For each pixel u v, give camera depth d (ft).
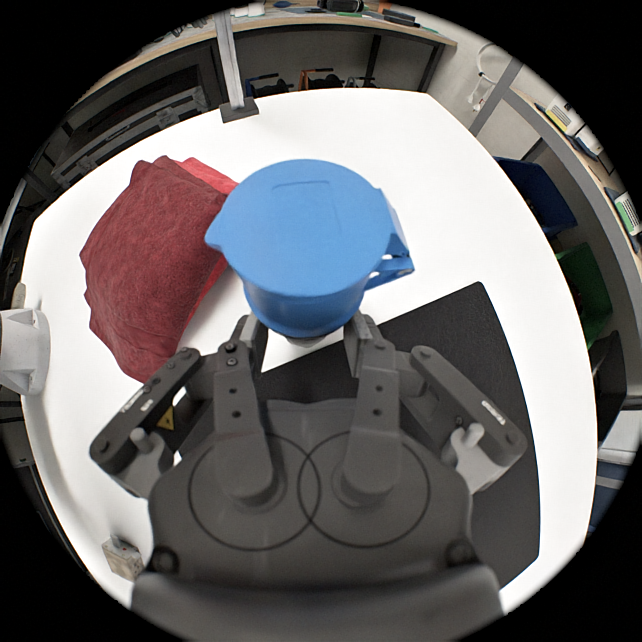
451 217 0.829
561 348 0.770
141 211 0.535
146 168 0.536
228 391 0.214
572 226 1.653
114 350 0.614
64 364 0.617
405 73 2.940
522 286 0.802
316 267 0.205
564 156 0.838
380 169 0.848
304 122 0.888
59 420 0.571
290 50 2.693
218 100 3.440
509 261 0.818
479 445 0.199
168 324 0.574
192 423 0.275
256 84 3.382
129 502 0.553
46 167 2.075
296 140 0.856
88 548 0.449
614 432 1.587
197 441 0.618
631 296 0.712
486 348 0.728
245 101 0.868
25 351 0.474
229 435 0.170
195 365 0.276
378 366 0.279
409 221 0.805
